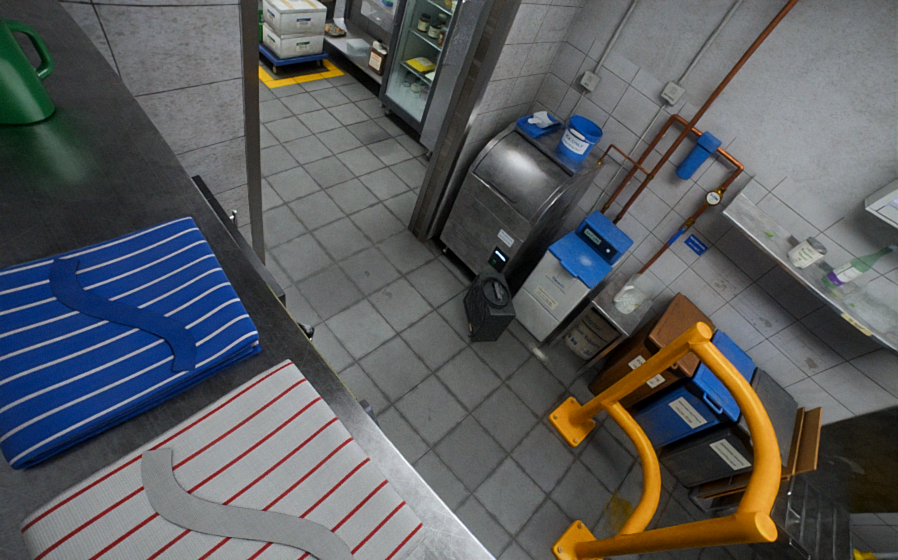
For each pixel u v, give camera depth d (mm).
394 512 296
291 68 3728
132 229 409
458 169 2435
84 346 318
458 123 2160
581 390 2502
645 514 1698
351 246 2639
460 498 1908
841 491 2138
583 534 1926
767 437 1335
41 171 416
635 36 1920
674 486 2271
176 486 265
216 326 364
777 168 1745
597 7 1976
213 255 409
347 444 319
